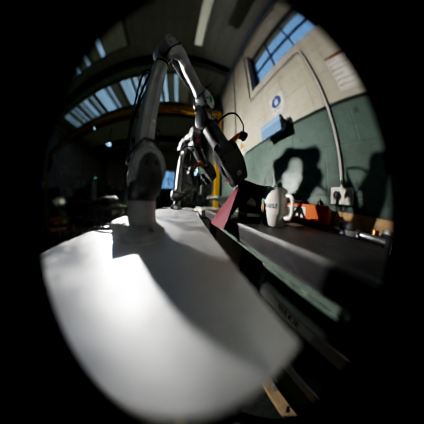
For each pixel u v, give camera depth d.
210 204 2.900
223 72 1.347
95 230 0.110
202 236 0.202
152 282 0.065
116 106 1.376
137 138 0.123
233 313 0.051
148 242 0.135
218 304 0.058
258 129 0.872
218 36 0.601
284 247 0.128
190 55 0.985
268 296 0.161
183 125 3.636
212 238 0.195
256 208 0.295
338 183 0.223
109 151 3.578
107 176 3.815
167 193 5.615
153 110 0.127
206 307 0.055
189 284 0.075
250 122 0.993
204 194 3.864
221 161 0.282
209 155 3.194
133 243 0.116
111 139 2.742
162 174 0.151
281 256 0.132
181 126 3.688
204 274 0.090
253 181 1.031
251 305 0.056
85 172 1.980
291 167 0.555
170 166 5.509
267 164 0.806
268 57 0.487
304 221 0.299
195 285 0.075
